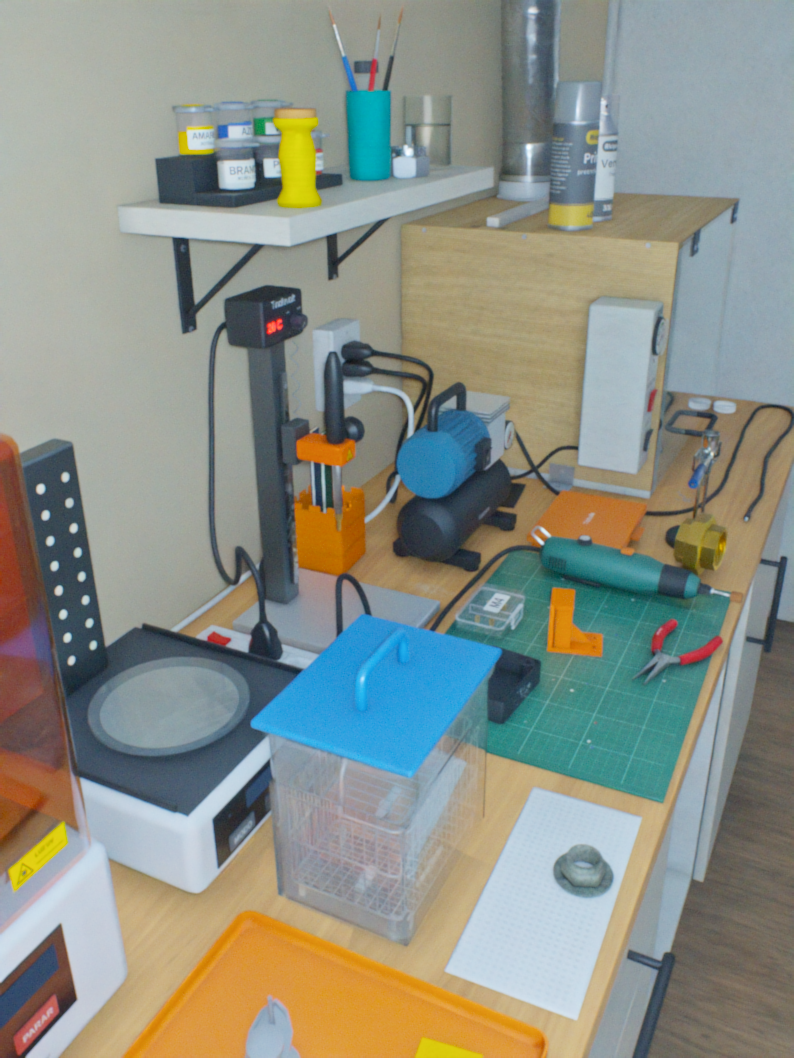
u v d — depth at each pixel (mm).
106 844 790
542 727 970
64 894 614
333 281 1349
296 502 1248
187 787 772
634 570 1187
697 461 1589
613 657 1083
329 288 1343
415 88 1461
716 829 1809
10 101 818
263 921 747
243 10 1068
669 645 1104
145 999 695
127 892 785
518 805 873
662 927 1620
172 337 1063
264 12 1102
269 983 703
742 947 1701
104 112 914
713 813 1663
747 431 1746
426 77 1486
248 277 1168
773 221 2303
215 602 1200
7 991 579
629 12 2268
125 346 999
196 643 959
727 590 1224
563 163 1383
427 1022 673
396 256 1506
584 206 1405
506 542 1351
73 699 880
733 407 1835
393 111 1413
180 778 781
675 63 2266
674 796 889
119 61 919
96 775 776
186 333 1074
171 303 1051
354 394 1394
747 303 2399
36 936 596
